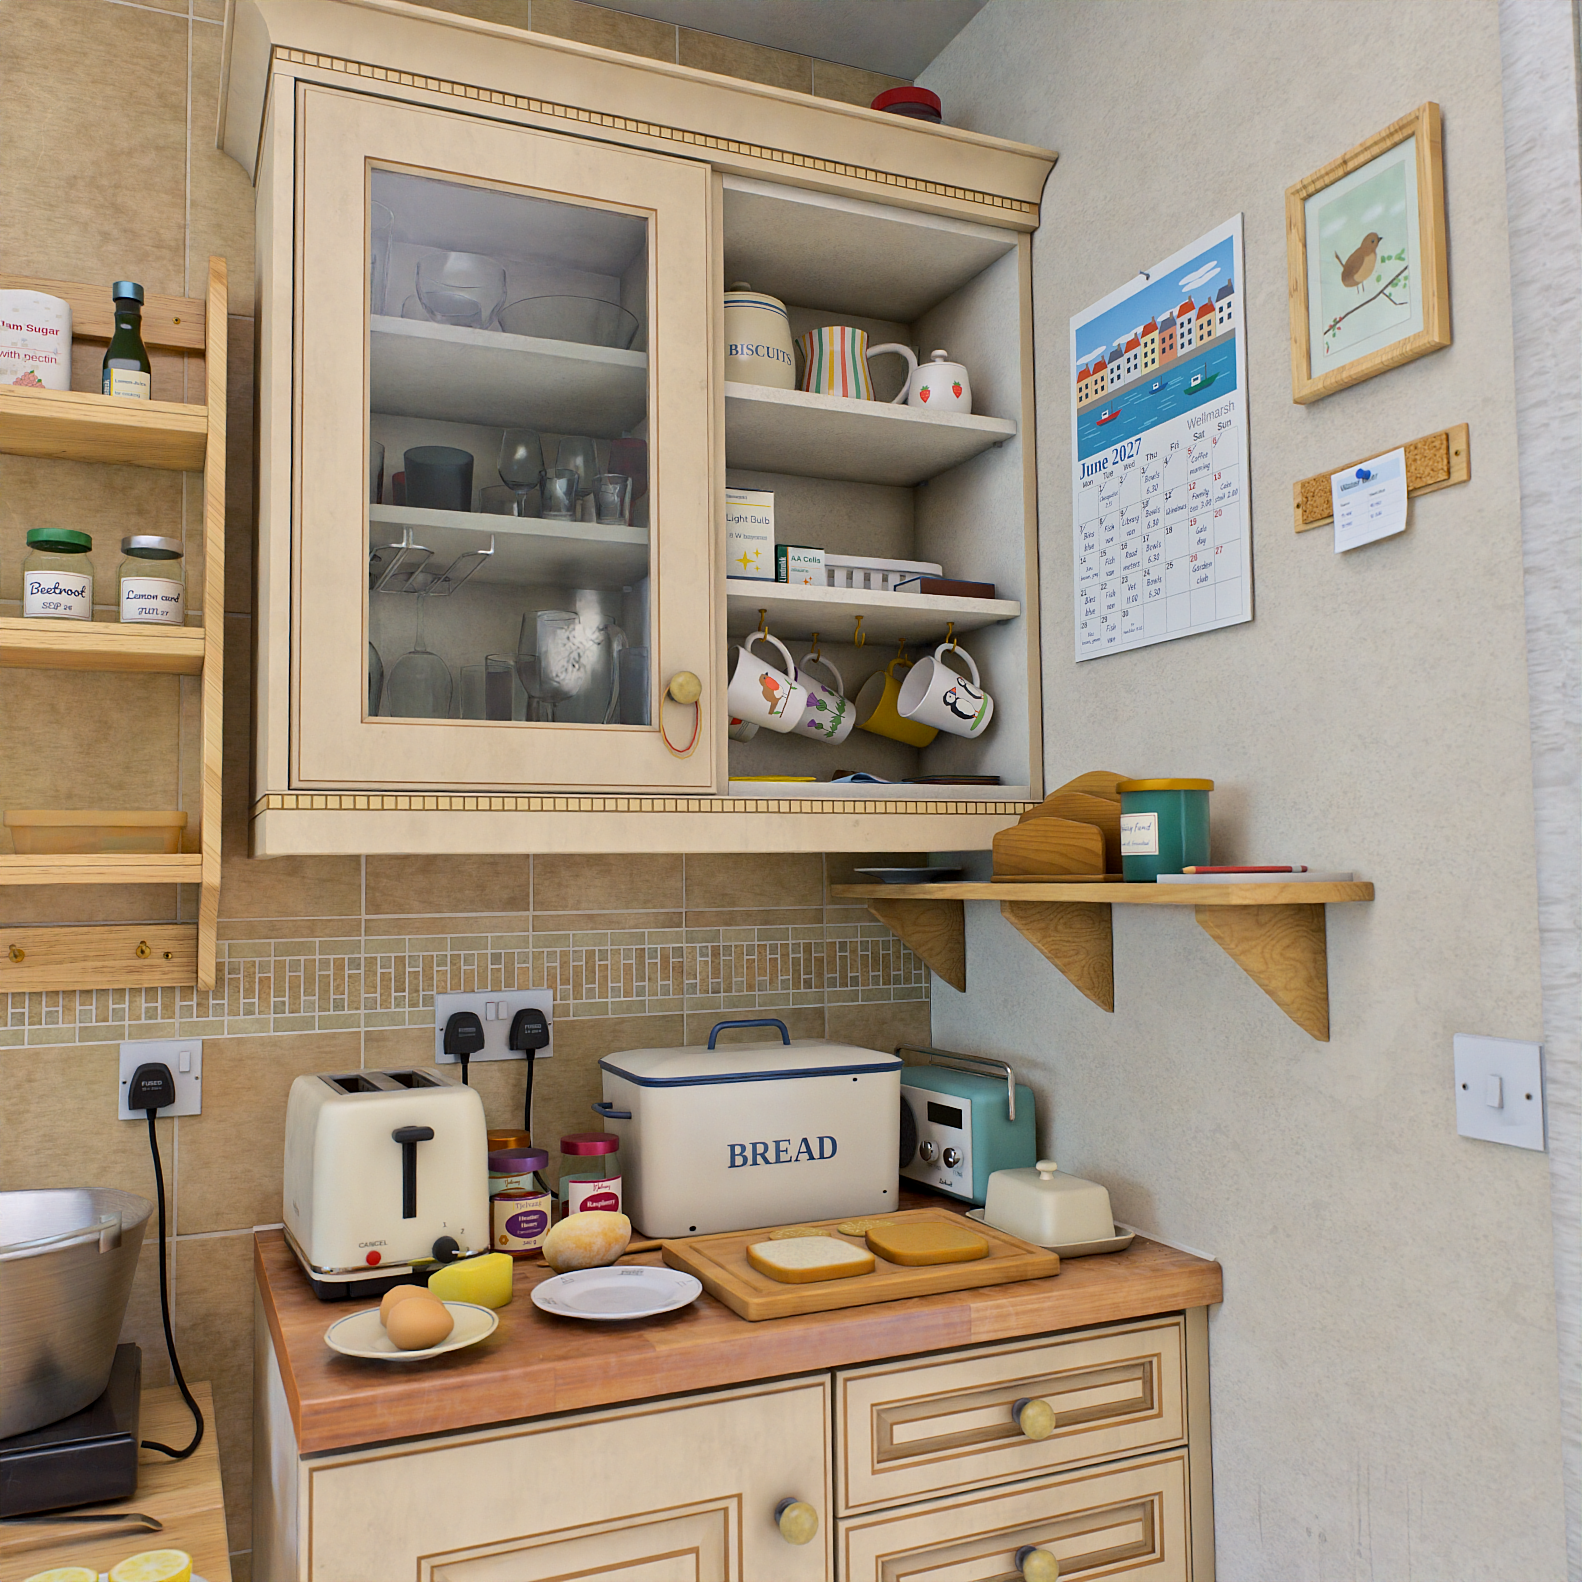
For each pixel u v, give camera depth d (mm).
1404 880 1258
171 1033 1632
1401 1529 1251
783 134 1647
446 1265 1393
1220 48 1493
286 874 1693
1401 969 1260
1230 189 1476
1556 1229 1098
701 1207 1593
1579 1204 1080
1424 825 1239
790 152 1657
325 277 1438
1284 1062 1389
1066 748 1731
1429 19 1245
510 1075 1784
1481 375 1191
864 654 1998
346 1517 1133
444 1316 1208
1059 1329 1424
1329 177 1324
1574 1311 1083
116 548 1640
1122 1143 1620
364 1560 1136
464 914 1775
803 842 1613
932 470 1954
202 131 1706
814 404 1686
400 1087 1455
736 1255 1441
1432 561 1235
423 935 1752
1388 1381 1267
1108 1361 1426
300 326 1428
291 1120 1520
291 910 1692
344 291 1445
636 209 1580
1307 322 1352
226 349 1543
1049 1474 1400
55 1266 1290
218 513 1529
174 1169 1626
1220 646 1481
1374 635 1293
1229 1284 1456
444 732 1458
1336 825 1332
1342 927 1323
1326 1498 1332
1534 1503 1131
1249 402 1446
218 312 1542
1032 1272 1411
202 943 1597
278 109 1430
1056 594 1755
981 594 1803
